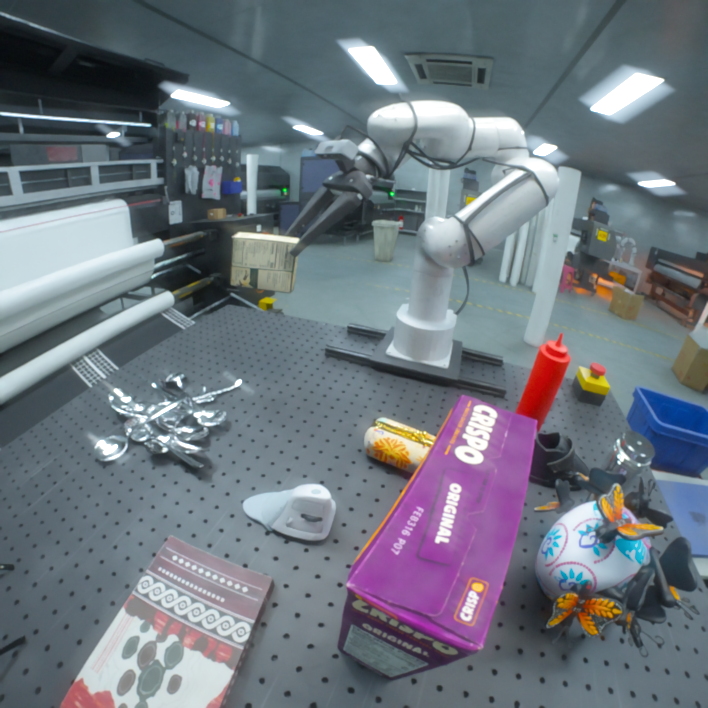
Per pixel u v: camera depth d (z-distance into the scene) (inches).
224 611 8.56
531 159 15.04
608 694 5.75
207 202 102.92
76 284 50.77
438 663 4.12
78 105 48.53
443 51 83.99
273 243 18.29
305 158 197.39
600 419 20.44
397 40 80.22
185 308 114.86
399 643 4.49
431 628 3.45
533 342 101.41
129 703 5.05
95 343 57.57
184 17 58.17
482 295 149.17
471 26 63.61
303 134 287.75
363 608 4.48
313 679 7.23
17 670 5.04
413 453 15.49
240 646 7.50
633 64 56.16
